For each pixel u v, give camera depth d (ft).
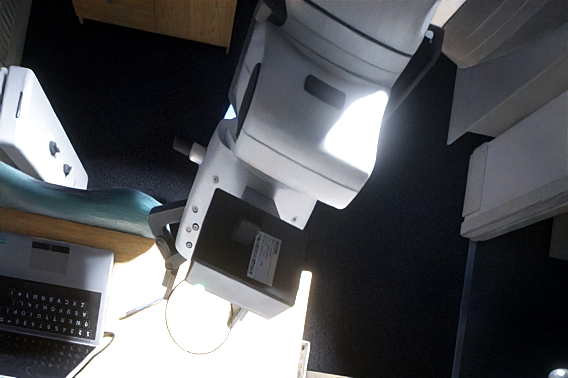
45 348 2.072
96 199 2.088
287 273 0.537
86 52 4.952
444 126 4.902
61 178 3.757
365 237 4.842
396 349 4.781
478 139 4.894
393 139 4.895
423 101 4.916
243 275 0.521
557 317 4.794
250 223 0.475
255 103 0.396
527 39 0.545
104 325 2.366
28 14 4.941
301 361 4.022
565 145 3.626
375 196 4.864
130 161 4.889
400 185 4.870
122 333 2.364
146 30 4.947
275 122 0.395
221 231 0.529
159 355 2.358
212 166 0.660
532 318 4.794
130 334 2.363
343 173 0.411
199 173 0.706
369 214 4.854
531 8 0.494
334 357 4.778
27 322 2.310
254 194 0.632
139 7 4.482
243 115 0.450
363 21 0.396
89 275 2.327
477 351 4.778
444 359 4.774
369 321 4.796
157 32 4.941
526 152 4.061
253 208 0.548
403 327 4.792
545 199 3.710
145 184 4.876
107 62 4.946
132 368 2.354
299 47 0.436
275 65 0.421
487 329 4.789
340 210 4.857
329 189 0.429
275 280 0.530
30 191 2.094
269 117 0.395
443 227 4.846
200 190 0.707
